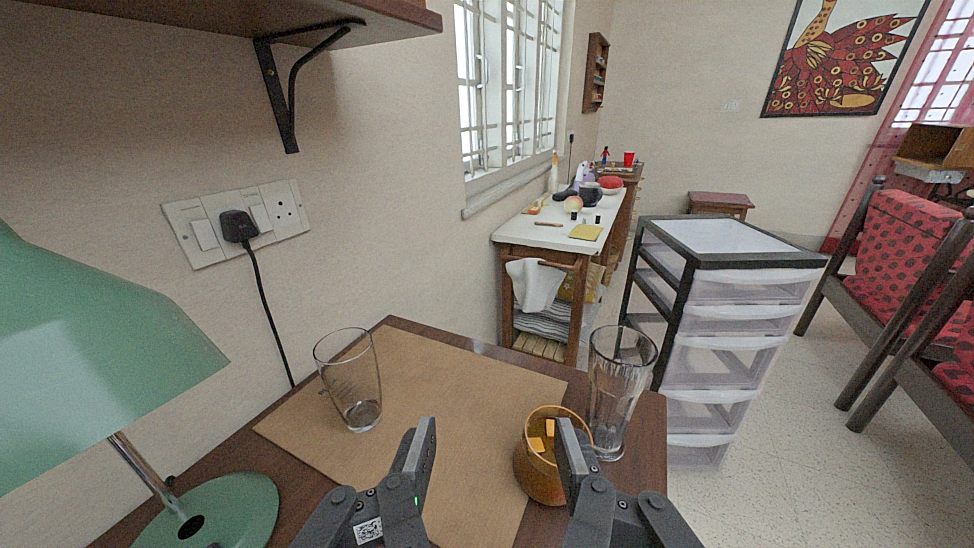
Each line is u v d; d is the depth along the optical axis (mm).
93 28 318
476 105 1269
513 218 1399
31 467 137
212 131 418
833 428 1284
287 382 582
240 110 441
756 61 2439
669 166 2973
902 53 2108
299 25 381
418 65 737
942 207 1113
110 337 167
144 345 176
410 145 761
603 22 2445
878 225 1368
